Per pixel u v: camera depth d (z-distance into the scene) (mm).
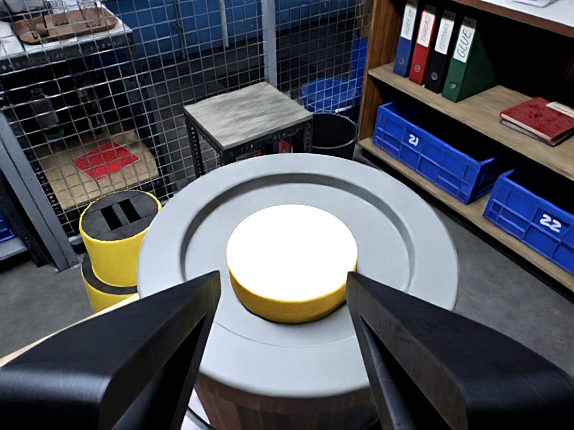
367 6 2121
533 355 77
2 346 1521
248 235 333
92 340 83
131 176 1844
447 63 1729
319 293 293
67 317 1605
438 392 76
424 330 90
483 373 71
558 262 1616
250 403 268
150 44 3196
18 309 1635
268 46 1712
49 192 1619
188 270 346
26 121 2195
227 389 267
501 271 1741
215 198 395
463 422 68
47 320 1597
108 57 3083
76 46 1392
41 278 1745
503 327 1550
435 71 1777
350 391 259
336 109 2235
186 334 110
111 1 2824
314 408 265
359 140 2261
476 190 1860
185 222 367
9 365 72
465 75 1681
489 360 76
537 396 68
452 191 1919
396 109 2157
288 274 304
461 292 1666
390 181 404
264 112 1517
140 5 3007
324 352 276
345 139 2002
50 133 2035
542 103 1662
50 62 1376
